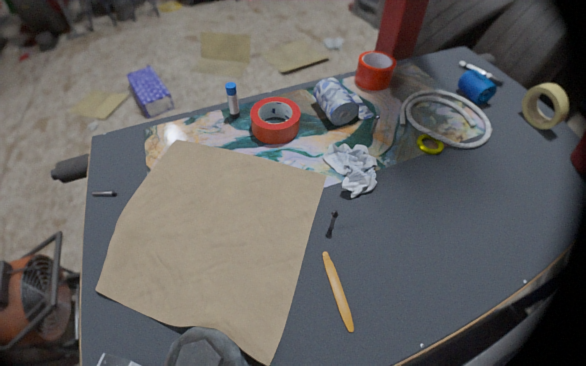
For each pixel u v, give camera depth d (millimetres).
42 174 1734
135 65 2552
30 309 896
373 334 391
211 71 2390
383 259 465
